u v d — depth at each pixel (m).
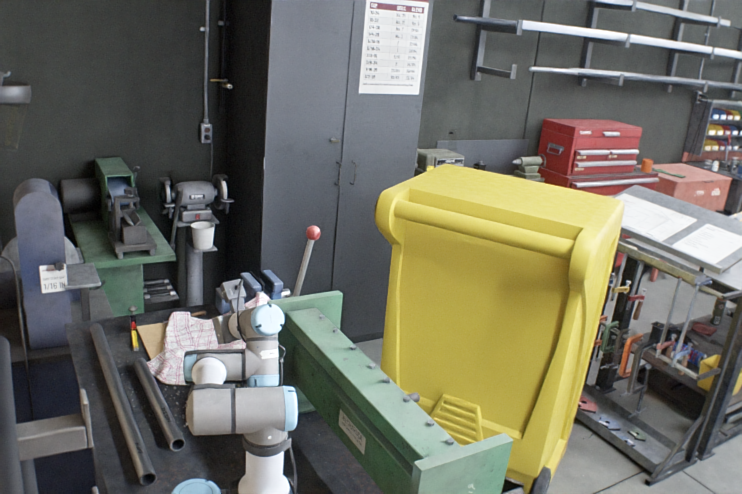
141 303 3.227
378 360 3.777
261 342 1.254
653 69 5.264
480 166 4.207
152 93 3.393
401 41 3.351
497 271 2.421
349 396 1.355
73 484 2.414
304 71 3.149
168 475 1.445
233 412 1.022
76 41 3.112
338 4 3.110
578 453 3.072
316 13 3.072
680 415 3.441
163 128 3.488
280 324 1.274
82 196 3.128
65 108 3.199
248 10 3.209
